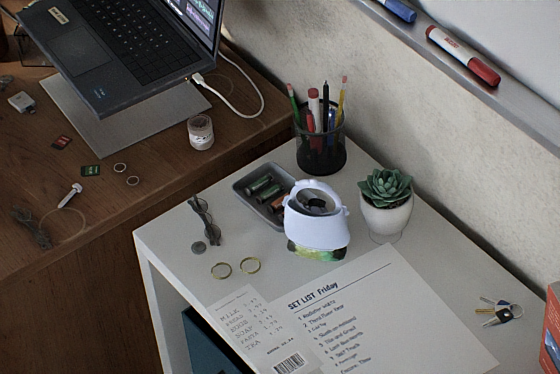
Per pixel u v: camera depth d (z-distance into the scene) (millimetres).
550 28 1668
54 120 2364
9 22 2556
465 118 1959
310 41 2237
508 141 1896
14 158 2306
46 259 2163
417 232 2101
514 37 1739
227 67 2429
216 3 2175
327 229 2011
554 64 1698
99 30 2306
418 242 2087
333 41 2172
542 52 1706
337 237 2023
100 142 2310
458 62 1813
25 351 2295
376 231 2098
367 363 1937
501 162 1939
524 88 1770
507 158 1920
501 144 1915
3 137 2343
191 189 2320
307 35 2235
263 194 2152
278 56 2365
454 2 1811
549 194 1878
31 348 2301
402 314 1993
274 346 1966
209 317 2031
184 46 2263
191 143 2283
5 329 2231
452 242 2083
